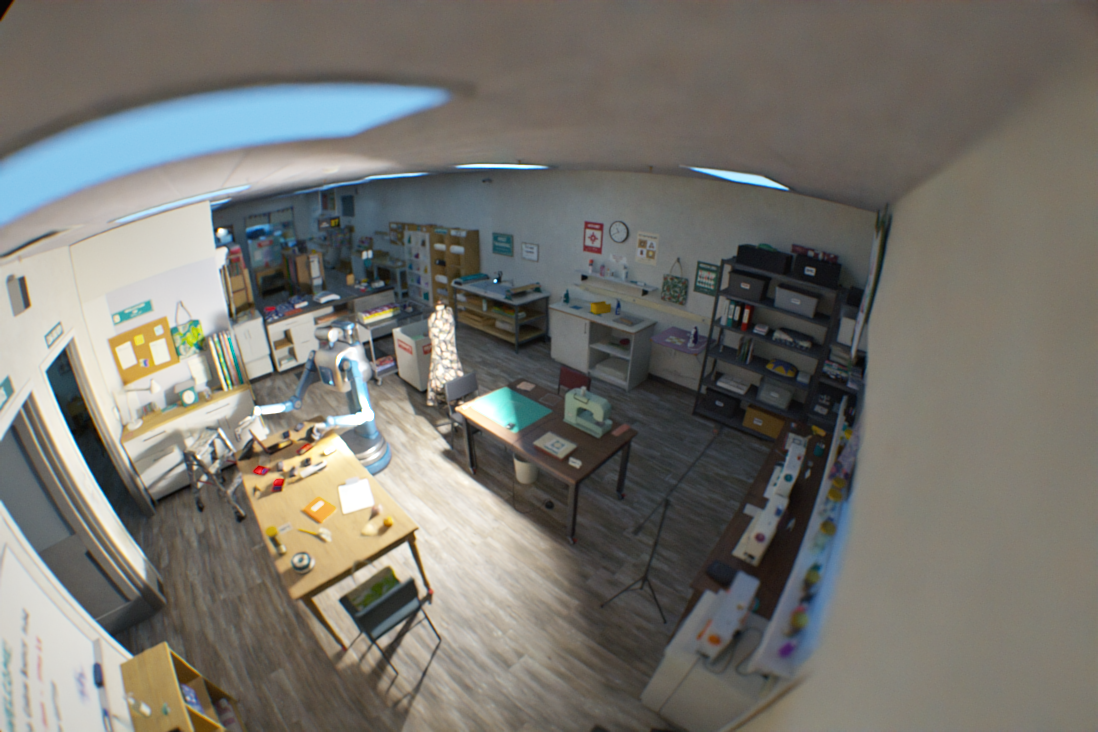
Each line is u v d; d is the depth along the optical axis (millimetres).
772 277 4122
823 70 308
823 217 3496
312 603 1773
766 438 4340
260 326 5009
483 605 2537
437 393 4088
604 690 1997
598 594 2677
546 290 6477
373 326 4831
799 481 2697
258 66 282
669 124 905
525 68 484
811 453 3005
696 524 3310
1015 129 174
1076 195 94
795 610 1298
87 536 1216
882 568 352
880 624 272
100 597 1252
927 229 649
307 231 14020
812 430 3316
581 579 2797
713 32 290
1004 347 215
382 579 1973
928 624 184
